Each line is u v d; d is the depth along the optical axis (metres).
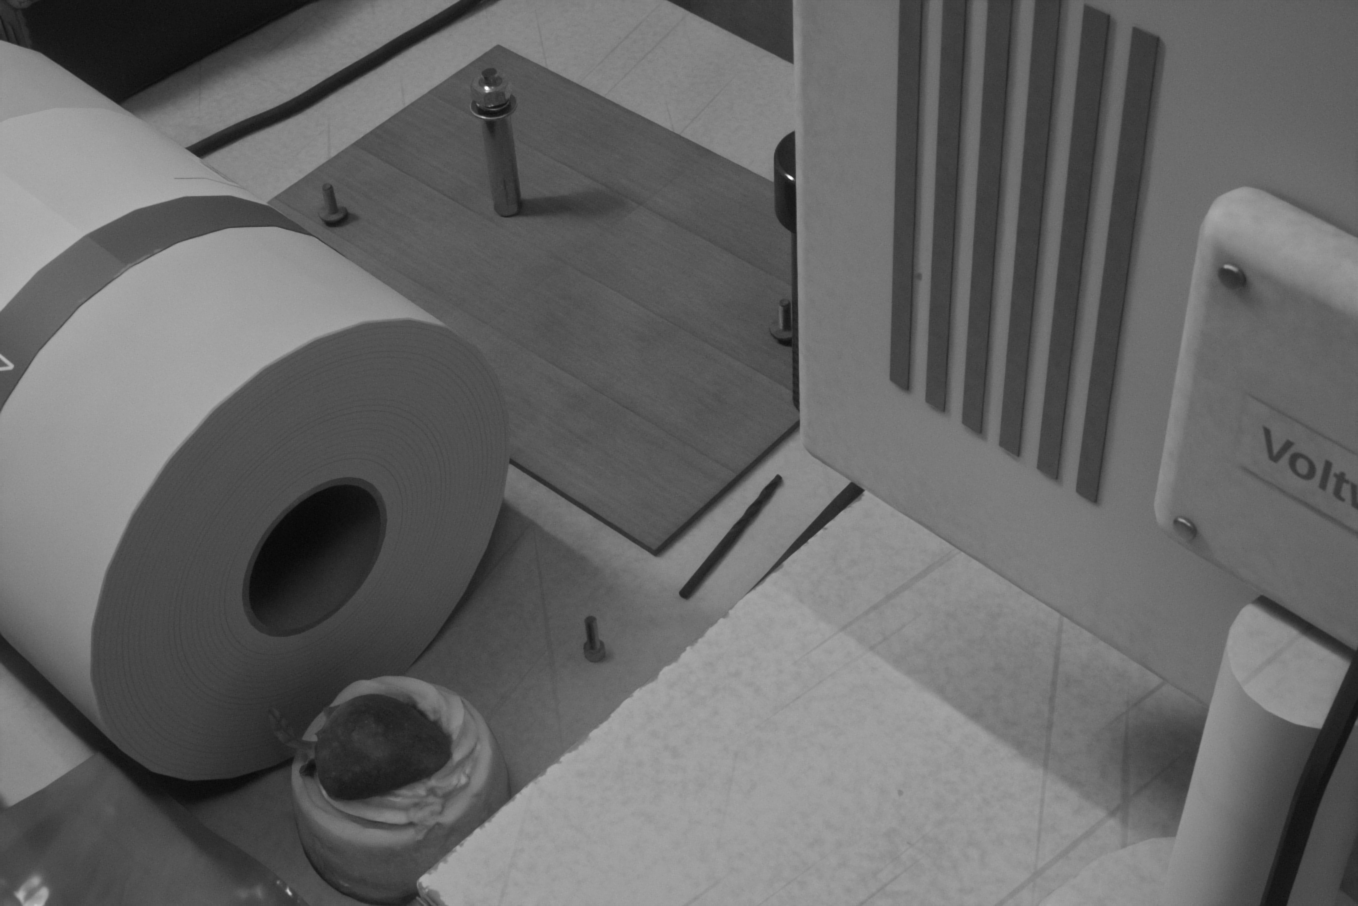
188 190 0.749
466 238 0.982
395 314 0.707
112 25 1.045
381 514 0.751
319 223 0.996
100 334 0.686
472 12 1.117
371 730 0.711
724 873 0.619
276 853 0.758
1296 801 0.440
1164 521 0.467
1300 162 0.402
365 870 0.726
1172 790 0.630
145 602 0.678
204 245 0.716
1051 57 0.433
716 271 0.957
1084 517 0.518
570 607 0.831
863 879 0.615
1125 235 0.448
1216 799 0.478
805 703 0.660
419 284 0.962
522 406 0.904
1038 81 0.440
